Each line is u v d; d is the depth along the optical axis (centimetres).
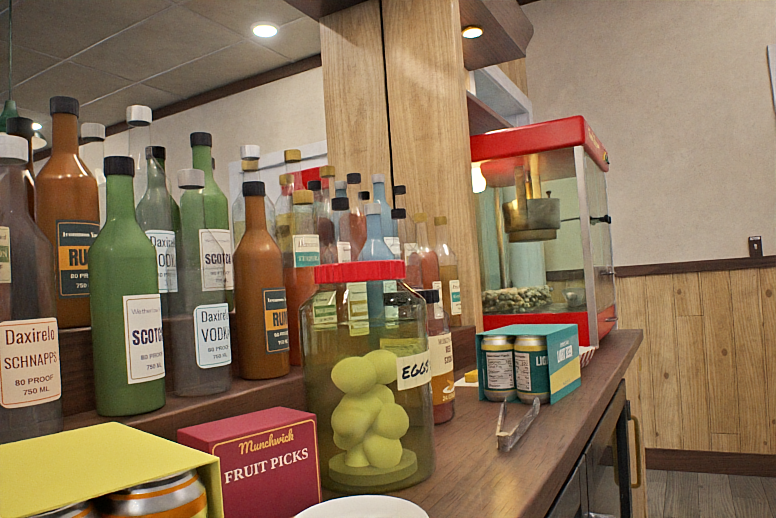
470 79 229.8
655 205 294.4
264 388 74.2
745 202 273.0
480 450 71.2
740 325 274.5
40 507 27.1
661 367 293.3
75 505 28.0
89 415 60.8
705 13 280.4
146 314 60.9
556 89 320.1
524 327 107.7
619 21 302.1
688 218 286.4
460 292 150.5
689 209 286.1
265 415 56.2
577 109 314.4
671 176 290.3
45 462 35.1
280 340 80.7
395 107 160.1
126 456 35.9
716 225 279.8
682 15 286.0
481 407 95.0
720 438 278.9
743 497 246.6
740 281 274.5
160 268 75.9
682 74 286.7
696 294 284.8
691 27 284.0
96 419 58.5
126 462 34.5
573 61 315.1
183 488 32.2
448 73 151.8
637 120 298.4
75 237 65.7
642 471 187.6
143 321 60.5
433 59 154.0
